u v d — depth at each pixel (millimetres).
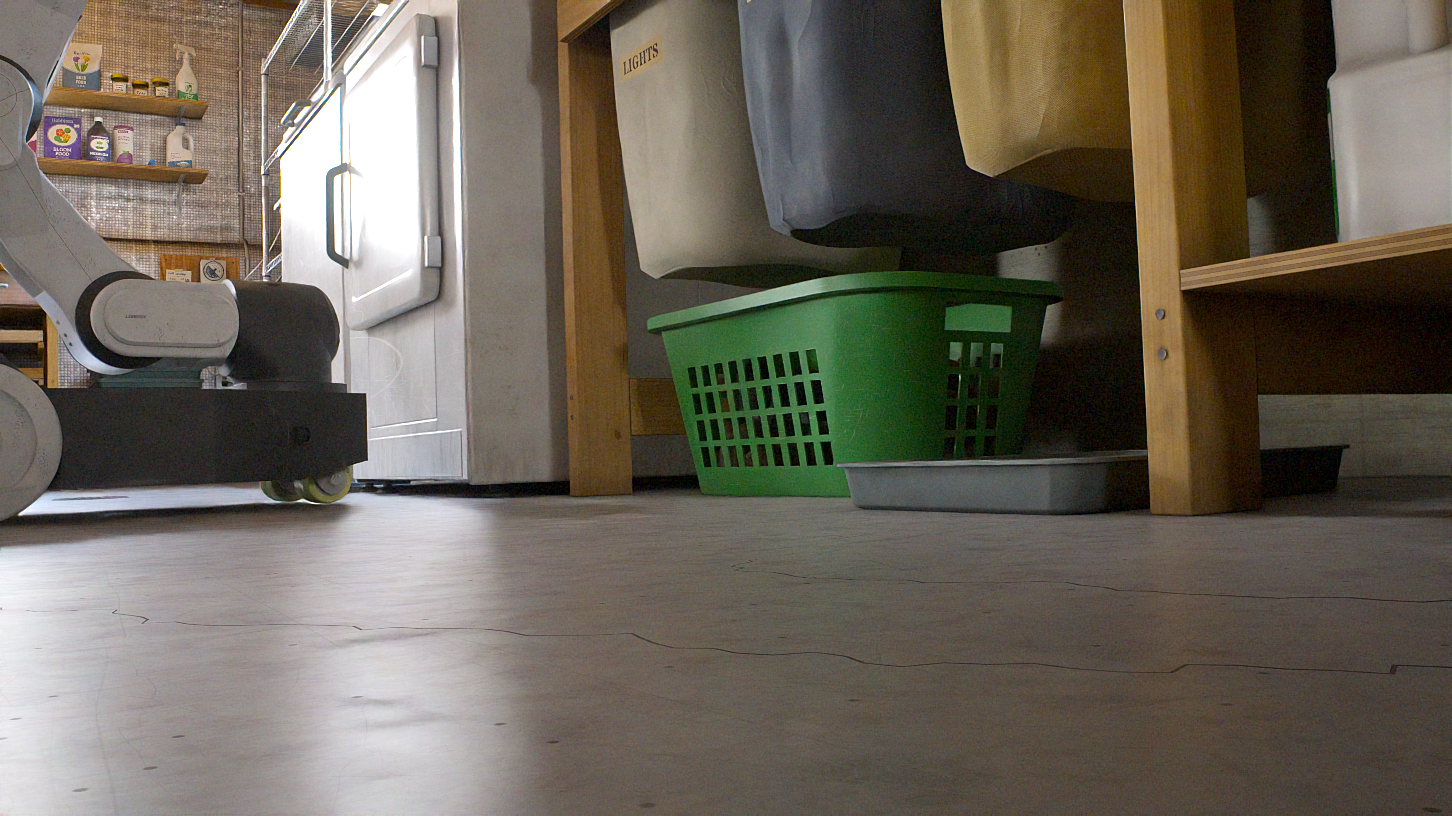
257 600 514
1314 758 204
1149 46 868
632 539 823
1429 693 249
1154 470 871
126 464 1515
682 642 364
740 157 1597
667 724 253
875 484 1088
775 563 611
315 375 1841
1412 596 395
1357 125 785
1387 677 268
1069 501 905
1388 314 997
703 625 399
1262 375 896
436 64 1905
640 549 733
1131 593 438
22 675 333
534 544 806
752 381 1518
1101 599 425
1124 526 775
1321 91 1159
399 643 379
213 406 1590
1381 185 772
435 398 1942
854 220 1349
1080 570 523
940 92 1332
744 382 1533
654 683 300
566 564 646
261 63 5532
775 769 214
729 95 1590
